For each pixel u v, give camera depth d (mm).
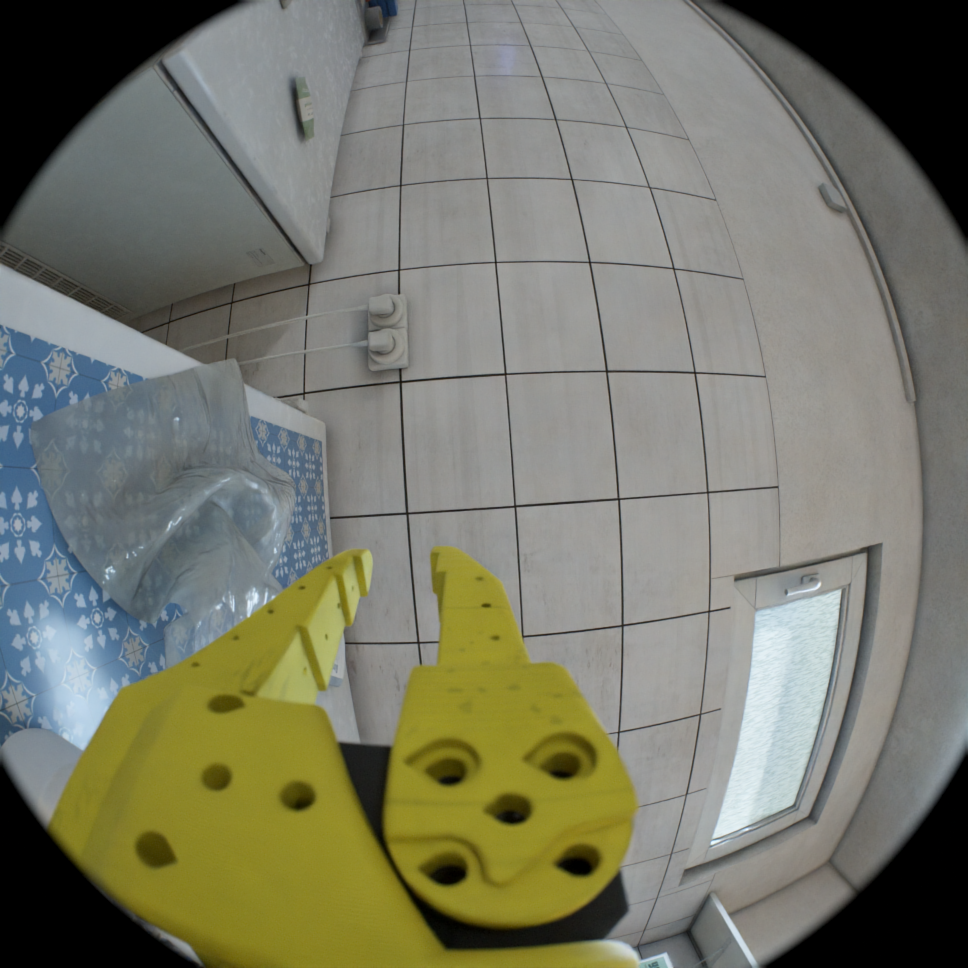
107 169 284
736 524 816
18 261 320
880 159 546
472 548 814
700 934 728
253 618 72
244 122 353
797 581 869
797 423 824
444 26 824
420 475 815
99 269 513
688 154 822
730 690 867
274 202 535
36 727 115
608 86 823
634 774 813
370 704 812
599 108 822
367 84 821
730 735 866
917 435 826
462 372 816
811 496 823
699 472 817
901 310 782
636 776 813
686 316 819
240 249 647
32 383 149
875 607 833
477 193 819
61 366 176
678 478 817
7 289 104
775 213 828
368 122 820
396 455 815
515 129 820
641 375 817
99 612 212
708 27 837
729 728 866
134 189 362
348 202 818
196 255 617
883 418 825
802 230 828
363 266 817
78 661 178
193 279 698
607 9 834
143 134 263
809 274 827
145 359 278
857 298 827
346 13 541
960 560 630
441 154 820
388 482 815
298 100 470
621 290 818
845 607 878
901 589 823
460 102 821
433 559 101
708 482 817
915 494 825
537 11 826
